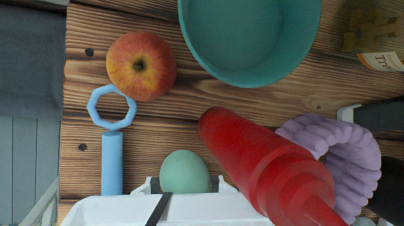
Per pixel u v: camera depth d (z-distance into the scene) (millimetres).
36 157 990
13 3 819
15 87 868
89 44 242
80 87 249
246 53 277
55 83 862
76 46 240
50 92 894
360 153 282
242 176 154
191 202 205
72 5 232
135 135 274
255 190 143
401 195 310
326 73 321
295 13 261
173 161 246
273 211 133
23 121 950
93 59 246
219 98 290
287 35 271
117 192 259
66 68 242
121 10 245
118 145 248
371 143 267
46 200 827
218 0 256
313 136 253
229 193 220
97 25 241
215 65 271
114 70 196
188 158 249
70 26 235
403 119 335
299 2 253
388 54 244
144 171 285
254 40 276
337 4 303
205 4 254
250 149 159
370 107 333
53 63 858
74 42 239
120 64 193
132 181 284
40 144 983
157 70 201
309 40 243
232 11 262
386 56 248
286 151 144
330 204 130
